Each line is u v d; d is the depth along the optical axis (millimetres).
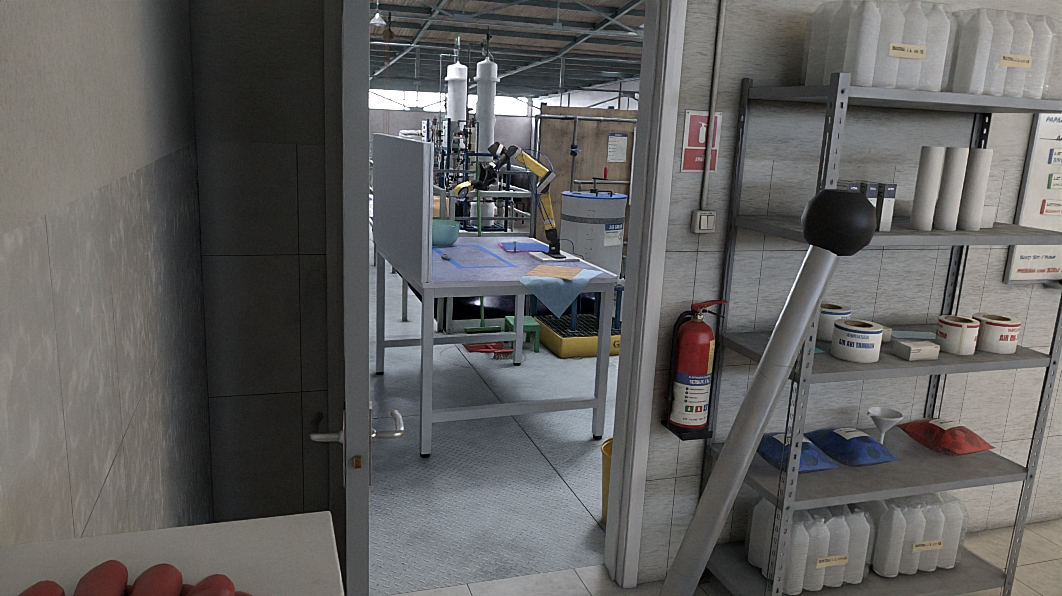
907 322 2897
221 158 2046
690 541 405
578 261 4245
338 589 390
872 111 2639
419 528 3092
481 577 2782
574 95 31797
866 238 380
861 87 2075
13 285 549
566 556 2942
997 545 3170
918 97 2139
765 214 2601
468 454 3791
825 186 2107
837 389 2867
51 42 666
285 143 2086
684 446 2713
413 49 21905
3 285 529
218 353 2156
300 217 2141
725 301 2523
